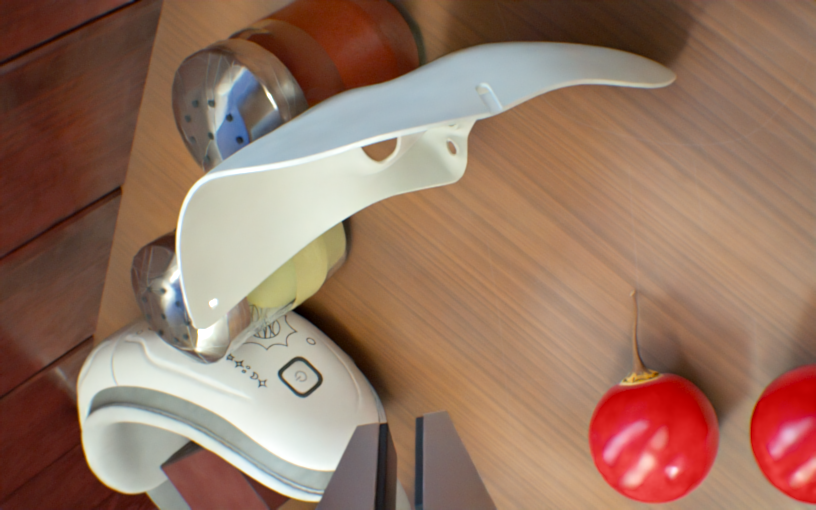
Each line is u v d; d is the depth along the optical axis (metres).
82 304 0.727
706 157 0.438
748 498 0.504
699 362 0.486
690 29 0.417
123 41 0.572
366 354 0.612
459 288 0.549
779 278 0.444
